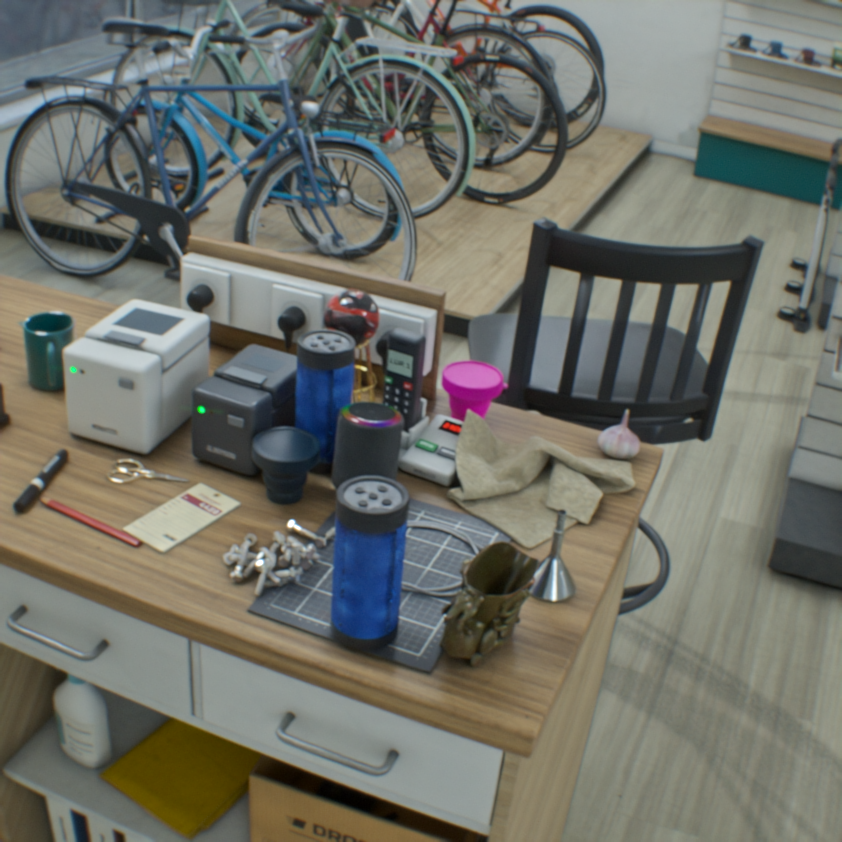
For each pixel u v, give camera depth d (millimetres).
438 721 1165
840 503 3107
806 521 3012
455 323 4128
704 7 6195
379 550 1152
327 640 1233
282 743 1294
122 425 1508
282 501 1452
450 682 1189
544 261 1882
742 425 3724
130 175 5129
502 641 1241
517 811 1267
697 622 2790
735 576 2973
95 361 1477
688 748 2395
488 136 5006
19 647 1430
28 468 1476
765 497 3336
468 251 4627
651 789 2282
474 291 4264
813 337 4434
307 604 1279
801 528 2980
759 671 2635
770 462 3523
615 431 1609
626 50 6490
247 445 1472
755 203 5973
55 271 4397
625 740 2409
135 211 4098
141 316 1584
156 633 1297
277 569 1336
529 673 1210
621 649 2682
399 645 1231
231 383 1494
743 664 2655
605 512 1499
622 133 6601
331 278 1702
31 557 1313
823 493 3148
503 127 4964
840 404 3062
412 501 1481
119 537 1354
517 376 2022
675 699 2535
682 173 6330
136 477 1474
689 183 6166
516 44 5364
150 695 1353
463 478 1493
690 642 2719
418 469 1528
